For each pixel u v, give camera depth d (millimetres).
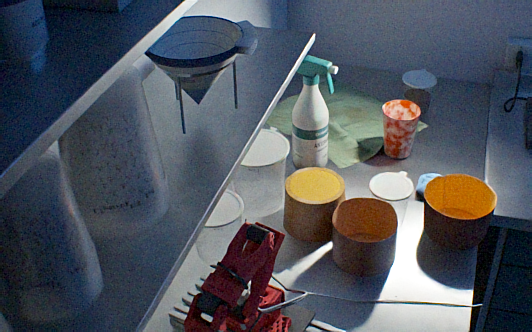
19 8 550
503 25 1890
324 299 1276
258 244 1073
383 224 1405
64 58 582
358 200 1388
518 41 1859
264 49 1250
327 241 1411
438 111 1857
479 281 1955
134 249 799
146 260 785
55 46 602
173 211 861
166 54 1013
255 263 1007
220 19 1038
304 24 2036
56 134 501
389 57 2031
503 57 1943
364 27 1996
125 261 782
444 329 1219
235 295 986
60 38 616
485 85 1988
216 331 951
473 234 1371
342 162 1645
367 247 1280
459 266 1357
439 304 1271
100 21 649
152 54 938
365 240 1416
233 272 996
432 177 1540
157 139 996
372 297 1283
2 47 560
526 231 1549
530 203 1531
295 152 1602
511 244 1580
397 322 1232
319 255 1376
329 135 1729
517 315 1701
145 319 715
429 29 1951
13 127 488
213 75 974
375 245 1280
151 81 1141
